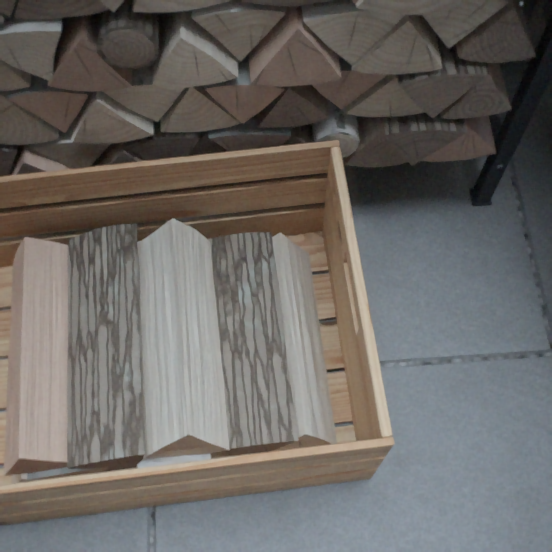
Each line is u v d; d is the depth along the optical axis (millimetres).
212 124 905
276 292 994
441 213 1144
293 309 983
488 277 1097
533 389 1023
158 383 898
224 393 933
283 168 946
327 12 740
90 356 901
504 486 968
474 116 917
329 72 802
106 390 875
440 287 1091
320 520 954
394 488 970
